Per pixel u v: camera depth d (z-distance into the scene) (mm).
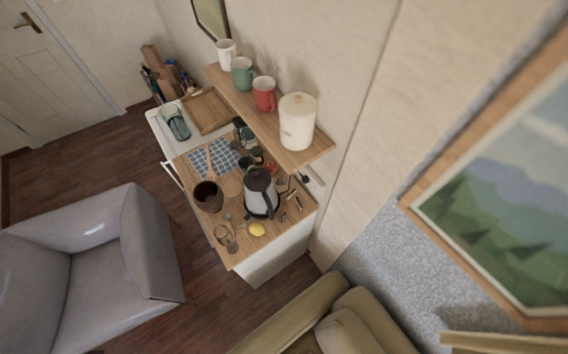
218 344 1501
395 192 600
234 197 1116
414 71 384
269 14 693
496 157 356
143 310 1222
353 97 564
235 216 1062
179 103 1522
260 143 1299
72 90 2267
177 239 1881
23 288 1081
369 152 581
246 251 976
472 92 329
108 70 2316
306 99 625
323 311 1089
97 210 1269
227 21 962
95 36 2081
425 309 758
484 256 461
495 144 349
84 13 1939
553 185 314
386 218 691
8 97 2039
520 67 289
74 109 2388
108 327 1184
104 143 2454
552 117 282
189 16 1416
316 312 1079
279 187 1143
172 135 1368
